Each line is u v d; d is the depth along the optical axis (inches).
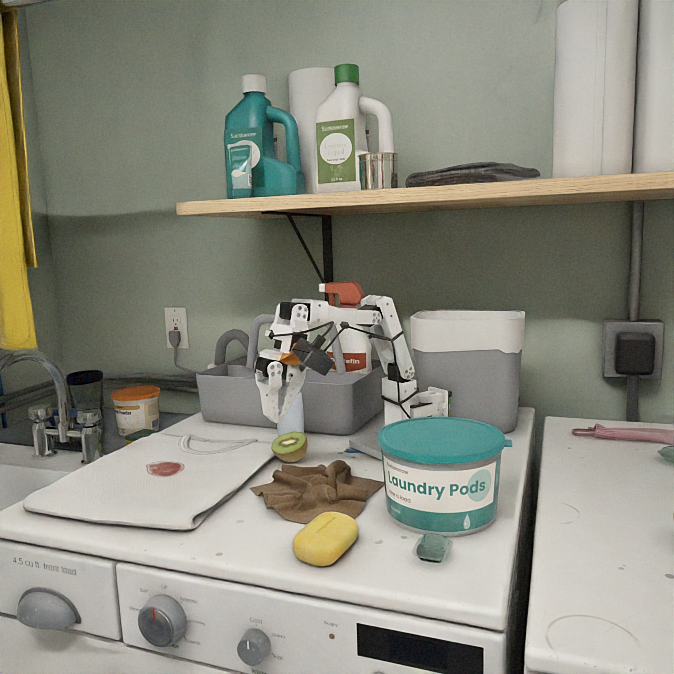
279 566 26.30
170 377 65.54
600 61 36.86
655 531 28.61
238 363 53.20
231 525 30.28
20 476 52.53
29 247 41.93
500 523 29.52
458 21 51.03
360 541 28.23
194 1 58.97
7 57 40.01
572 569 25.63
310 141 51.29
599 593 23.87
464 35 51.05
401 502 28.97
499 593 23.77
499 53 50.34
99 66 63.87
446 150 53.06
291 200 43.64
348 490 32.00
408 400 38.36
